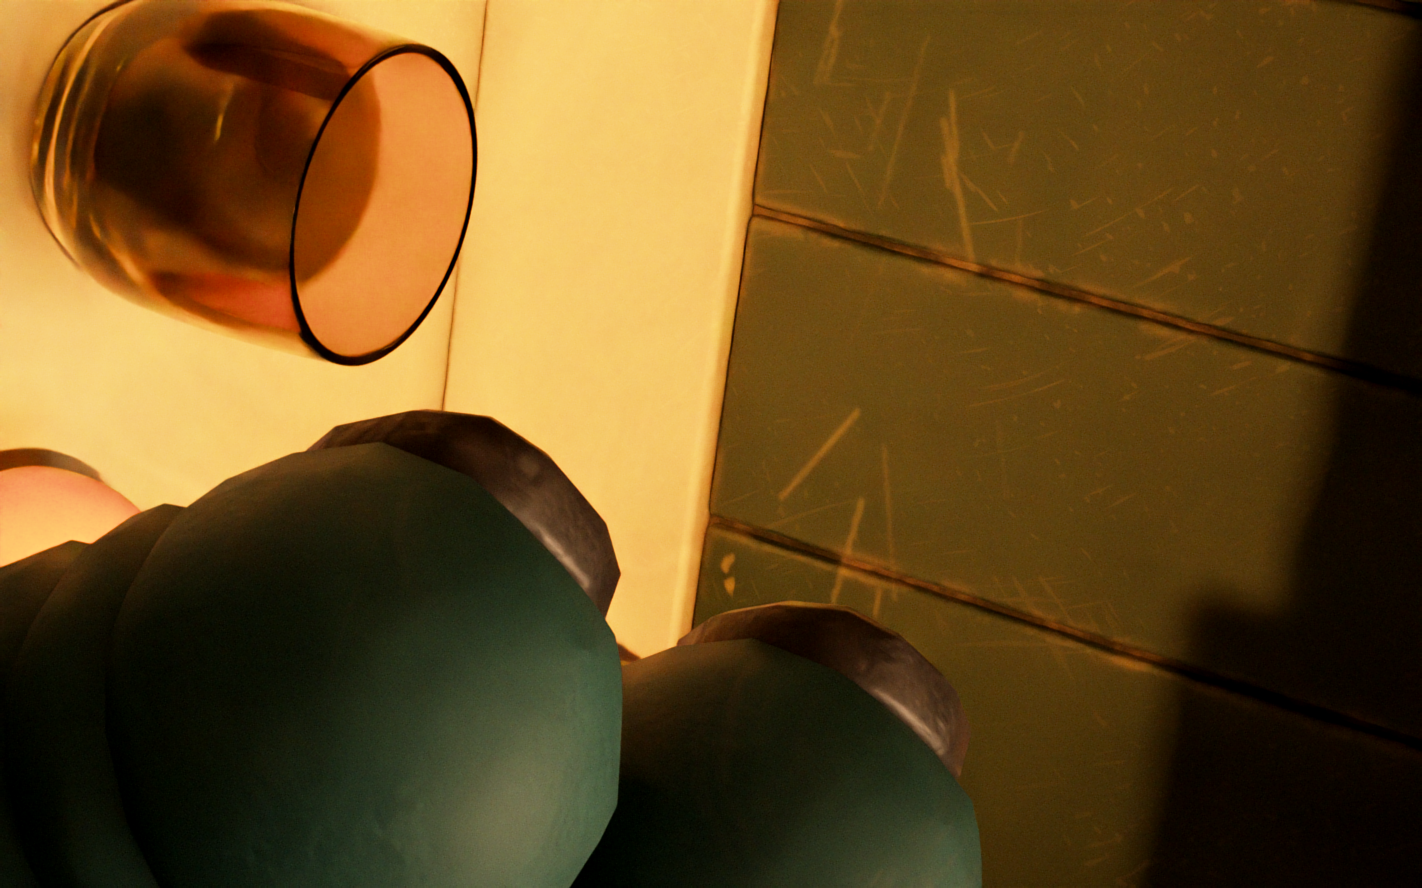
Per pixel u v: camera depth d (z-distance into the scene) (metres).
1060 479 0.836
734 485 0.887
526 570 0.065
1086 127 0.810
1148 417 0.820
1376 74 0.769
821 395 0.866
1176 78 0.795
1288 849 0.828
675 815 0.072
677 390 0.881
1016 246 0.827
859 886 0.072
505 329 0.905
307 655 0.062
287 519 0.064
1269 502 0.808
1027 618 0.855
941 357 0.845
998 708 0.861
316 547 0.063
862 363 0.858
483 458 0.067
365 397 0.884
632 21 0.861
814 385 0.867
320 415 0.865
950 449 0.850
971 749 0.868
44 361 0.748
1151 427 0.820
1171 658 0.833
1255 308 0.798
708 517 0.898
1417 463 0.786
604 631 0.067
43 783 0.064
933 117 0.830
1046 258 0.824
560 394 0.900
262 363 0.832
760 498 0.883
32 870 0.065
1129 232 0.810
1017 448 0.840
